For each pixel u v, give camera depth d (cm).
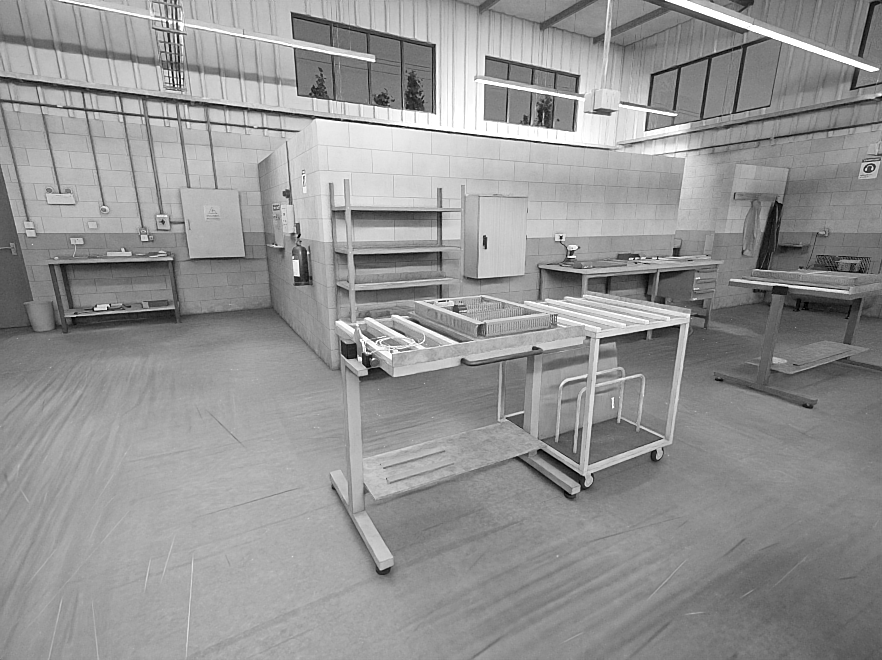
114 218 599.4
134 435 295.0
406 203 421.1
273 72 651.7
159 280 639.1
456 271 464.4
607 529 206.2
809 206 709.9
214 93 622.9
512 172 471.4
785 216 739.1
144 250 622.9
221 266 673.3
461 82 795.9
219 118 631.9
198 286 664.4
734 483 243.1
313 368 427.4
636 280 606.8
